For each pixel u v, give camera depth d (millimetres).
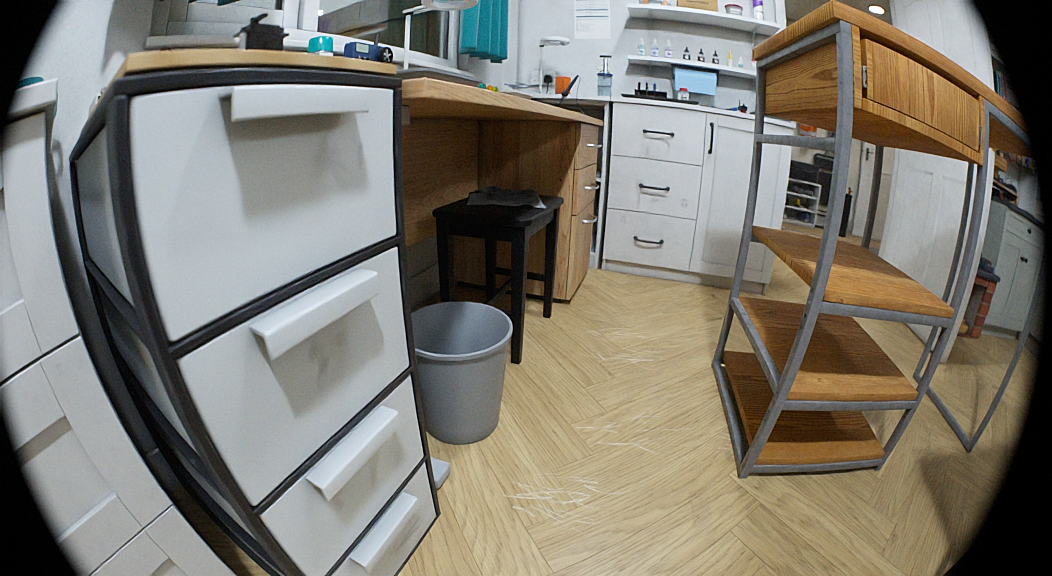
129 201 148
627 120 1655
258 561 454
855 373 628
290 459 307
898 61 340
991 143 421
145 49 389
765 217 1561
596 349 1260
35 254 124
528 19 2005
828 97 494
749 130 1457
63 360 154
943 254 1010
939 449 545
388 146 399
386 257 431
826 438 685
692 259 1755
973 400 645
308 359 330
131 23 330
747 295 1690
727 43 1660
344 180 346
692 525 605
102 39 283
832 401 587
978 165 324
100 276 295
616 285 1782
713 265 1725
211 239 218
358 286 355
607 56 1700
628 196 1774
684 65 1720
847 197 3029
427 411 822
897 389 540
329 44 731
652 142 1648
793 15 2825
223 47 568
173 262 189
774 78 748
